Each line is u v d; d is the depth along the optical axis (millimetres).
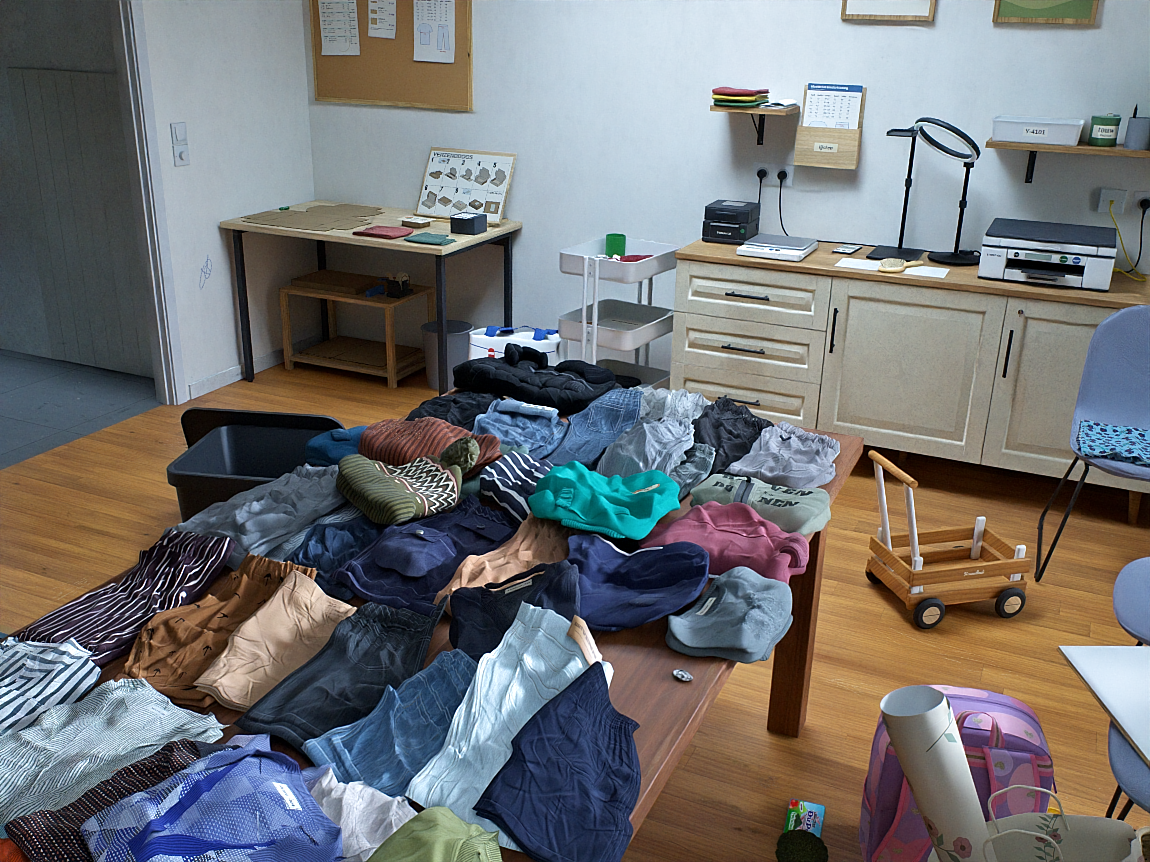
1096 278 3719
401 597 1773
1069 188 4032
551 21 4659
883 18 4092
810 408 4192
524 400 2623
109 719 1445
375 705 1477
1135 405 3493
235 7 4761
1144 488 3778
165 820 1154
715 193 4596
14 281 5351
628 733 1454
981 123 4087
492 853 1143
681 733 1477
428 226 4855
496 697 1441
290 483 2132
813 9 4207
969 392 3931
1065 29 3879
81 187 4939
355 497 2000
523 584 1690
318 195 5448
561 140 4812
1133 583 2535
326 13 5090
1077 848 1819
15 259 5299
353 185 5342
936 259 4111
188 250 4750
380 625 1659
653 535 1962
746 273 4130
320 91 5239
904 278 3886
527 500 1974
